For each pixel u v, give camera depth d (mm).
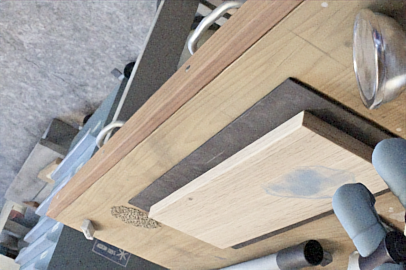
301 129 526
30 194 3274
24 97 2618
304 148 554
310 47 459
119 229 1017
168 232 955
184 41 1309
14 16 2074
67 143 2690
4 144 3192
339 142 535
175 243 997
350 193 176
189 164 697
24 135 2999
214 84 542
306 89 503
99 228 1046
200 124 614
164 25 1299
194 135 639
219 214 762
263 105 543
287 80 500
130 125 706
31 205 3357
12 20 2100
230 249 945
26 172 2969
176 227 854
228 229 802
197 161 684
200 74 534
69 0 1907
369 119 521
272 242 864
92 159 857
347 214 175
